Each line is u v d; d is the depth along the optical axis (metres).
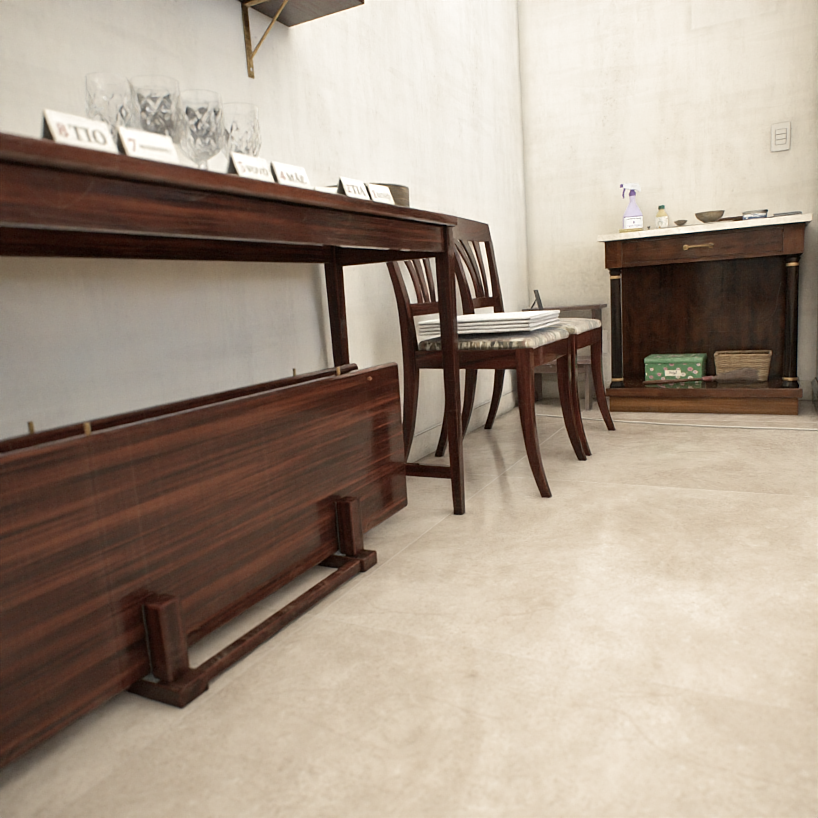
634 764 0.848
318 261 1.833
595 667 1.069
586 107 3.389
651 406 3.105
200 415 1.155
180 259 1.400
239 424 1.242
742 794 0.787
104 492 0.989
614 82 3.310
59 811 0.835
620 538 1.601
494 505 1.914
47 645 0.913
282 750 0.921
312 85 1.908
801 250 2.723
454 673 1.079
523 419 1.947
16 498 0.872
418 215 1.541
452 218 1.709
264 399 1.303
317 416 1.459
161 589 1.086
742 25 3.026
